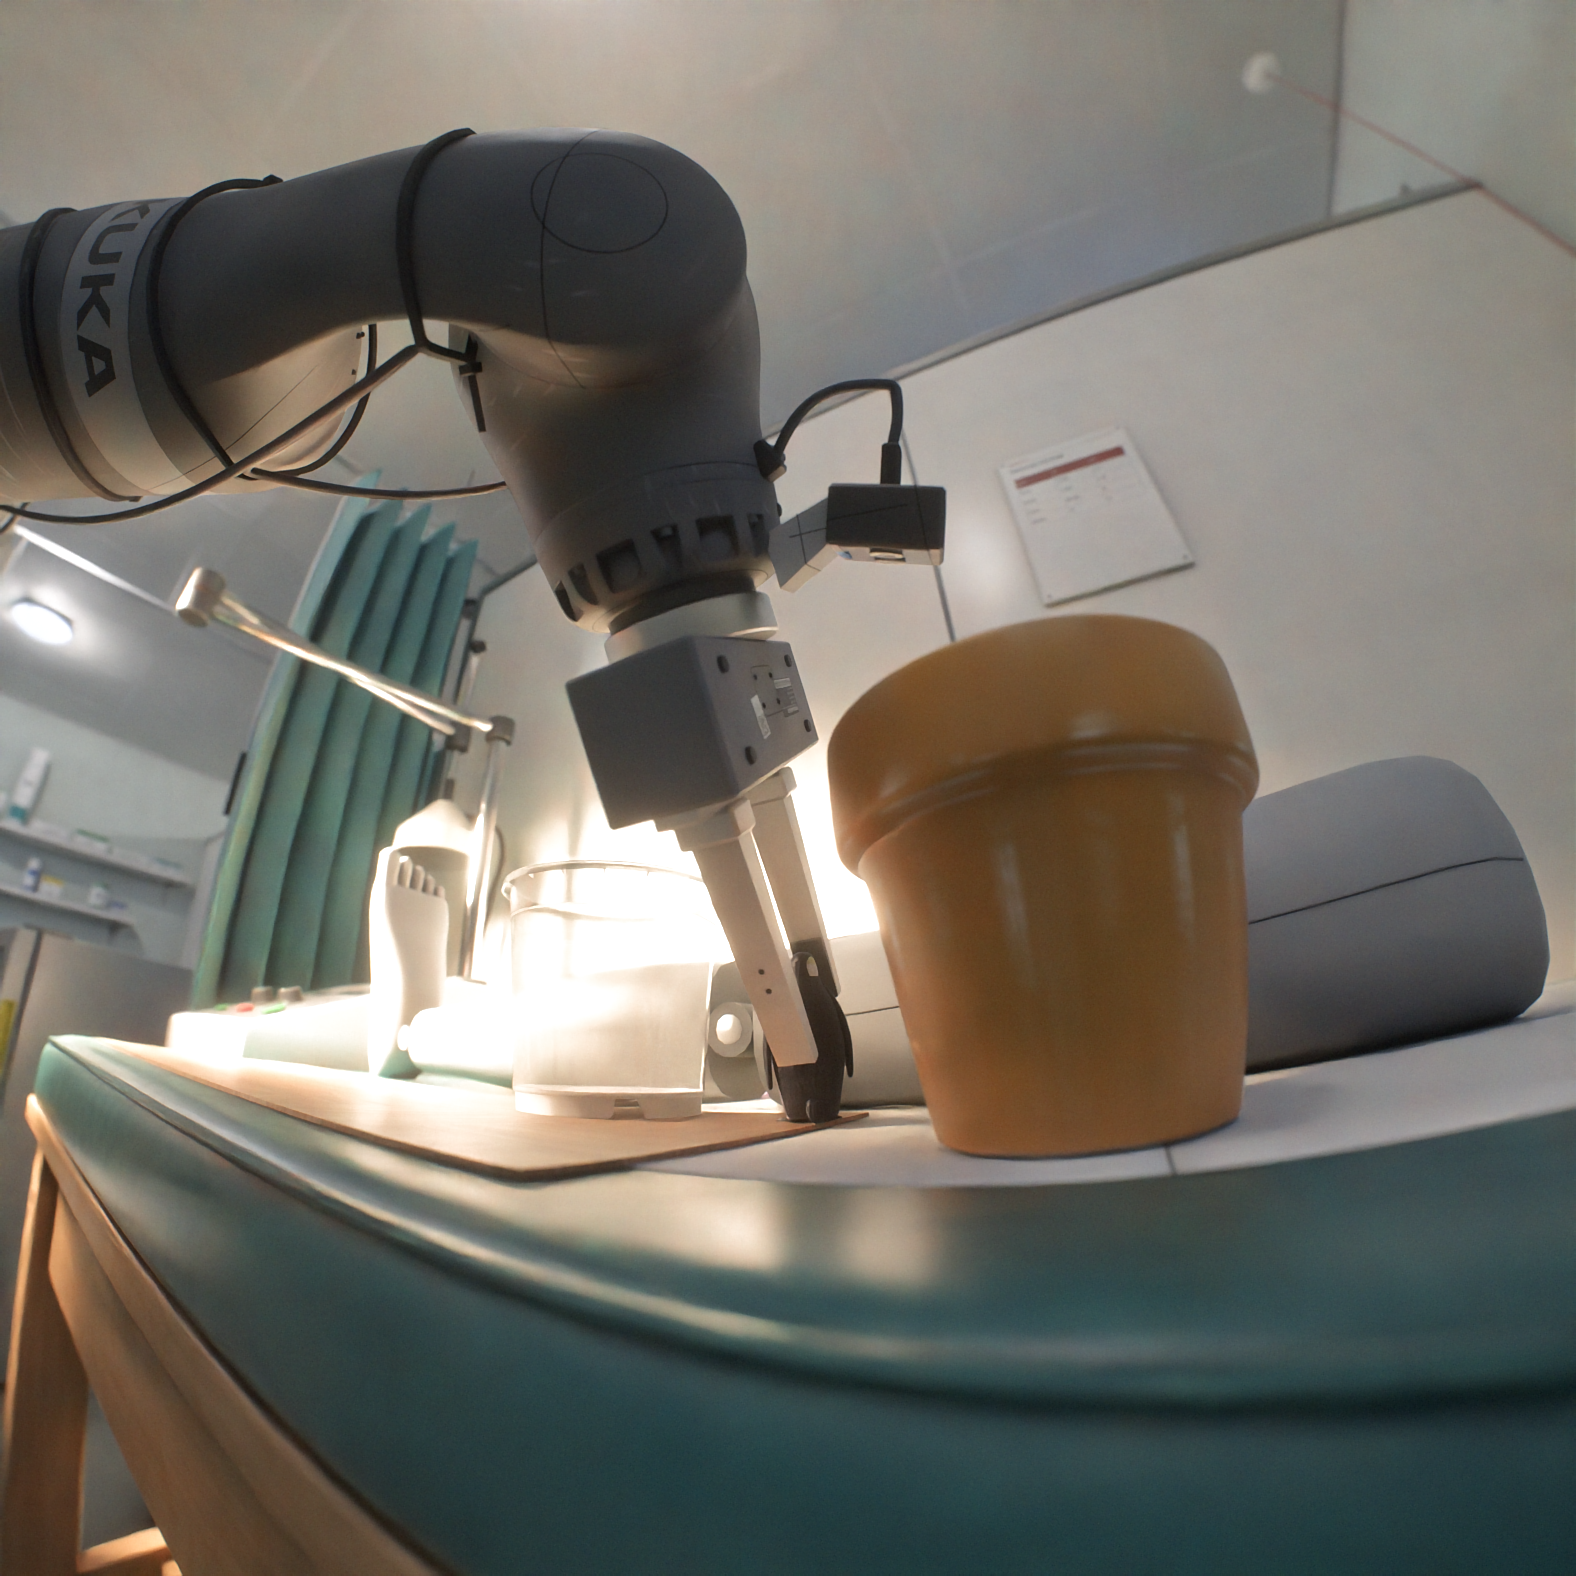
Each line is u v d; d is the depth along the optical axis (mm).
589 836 1162
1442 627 557
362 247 153
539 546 238
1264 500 726
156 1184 150
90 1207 192
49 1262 306
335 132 951
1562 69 418
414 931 661
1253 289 827
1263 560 706
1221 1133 126
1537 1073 93
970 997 153
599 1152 167
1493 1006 186
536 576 1625
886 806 172
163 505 212
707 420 216
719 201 178
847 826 190
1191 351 858
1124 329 943
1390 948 203
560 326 170
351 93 889
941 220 1235
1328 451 691
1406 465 624
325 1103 229
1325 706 616
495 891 1252
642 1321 65
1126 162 1053
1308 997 220
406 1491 66
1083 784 145
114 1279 155
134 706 2981
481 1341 73
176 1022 751
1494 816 194
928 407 1116
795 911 305
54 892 2701
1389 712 572
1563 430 509
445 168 150
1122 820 142
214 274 158
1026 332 1060
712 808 221
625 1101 305
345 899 1225
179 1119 160
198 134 877
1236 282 850
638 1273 78
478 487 283
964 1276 66
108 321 158
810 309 1467
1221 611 719
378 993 611
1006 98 969
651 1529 50
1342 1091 142
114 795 3241
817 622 1063
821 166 1132
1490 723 503
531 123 1011
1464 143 622
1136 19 789
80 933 2894
